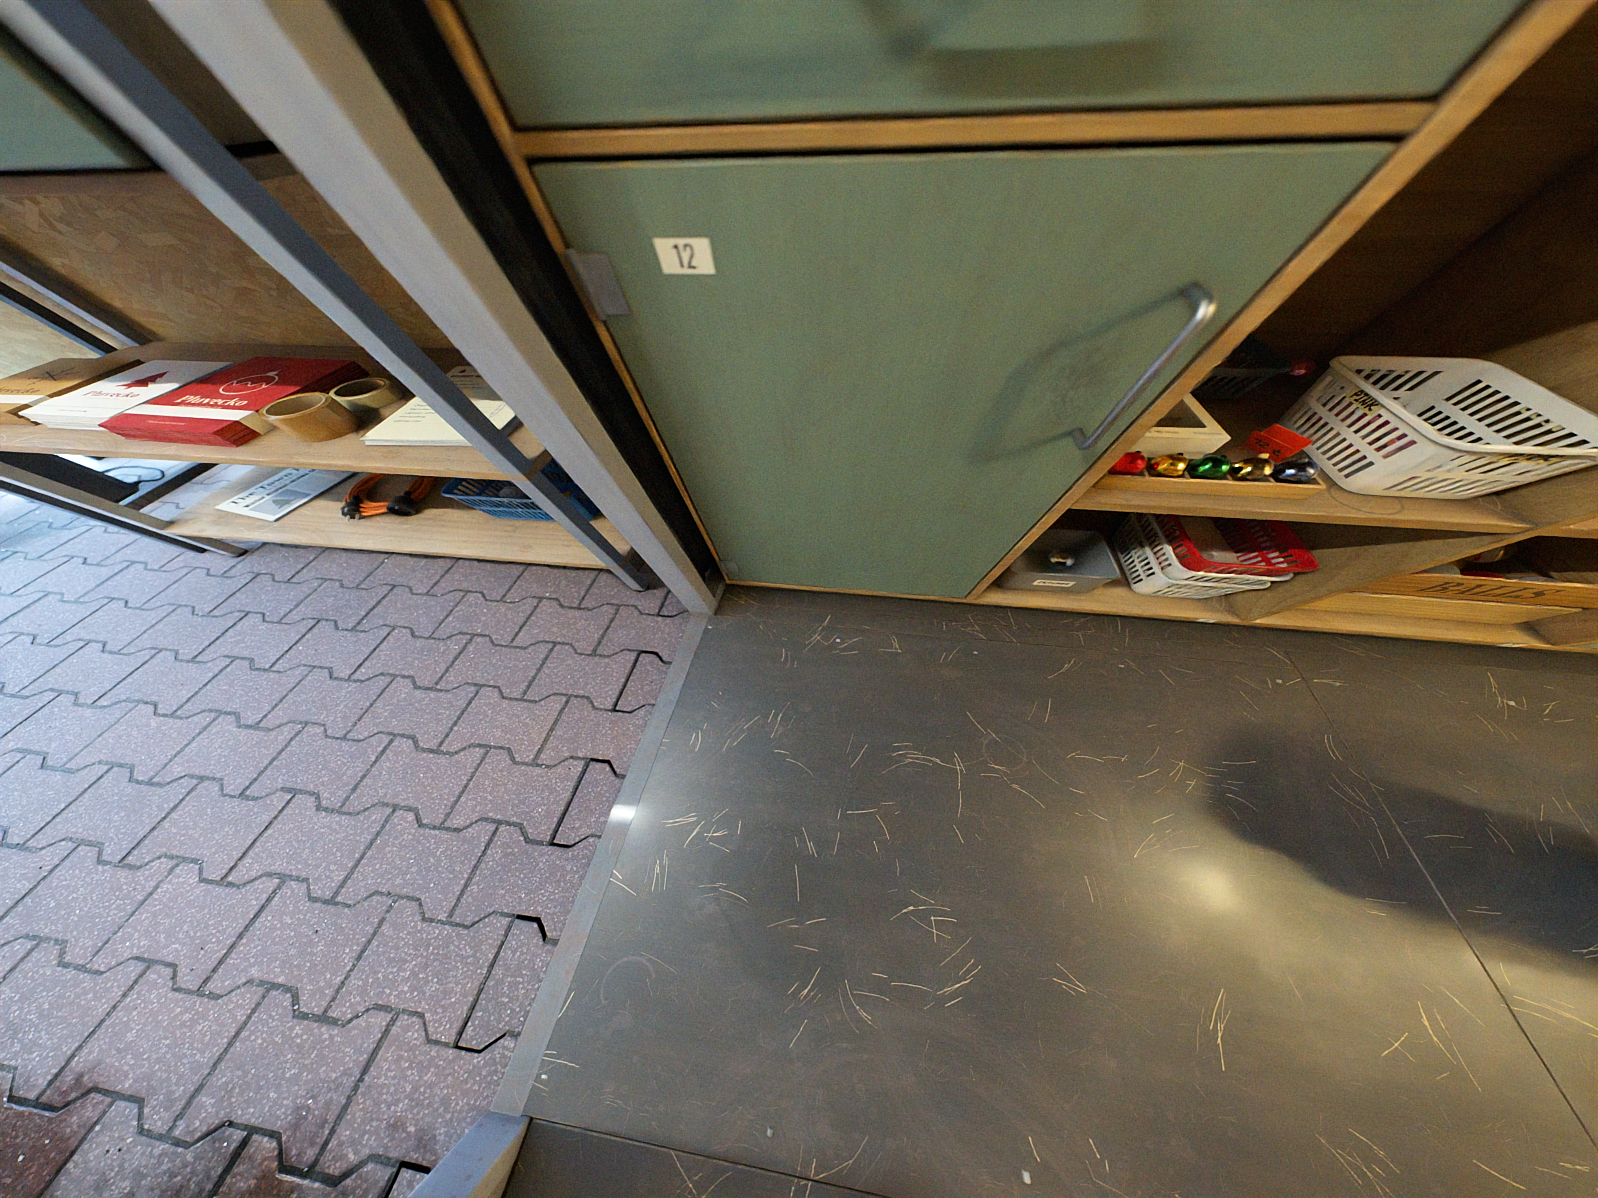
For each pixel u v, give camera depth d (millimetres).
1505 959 511
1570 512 407
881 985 513
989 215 237
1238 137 200
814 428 408
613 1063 479
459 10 195
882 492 493
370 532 879
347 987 530
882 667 783
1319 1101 447
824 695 752
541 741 720
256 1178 439
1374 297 568
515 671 808
